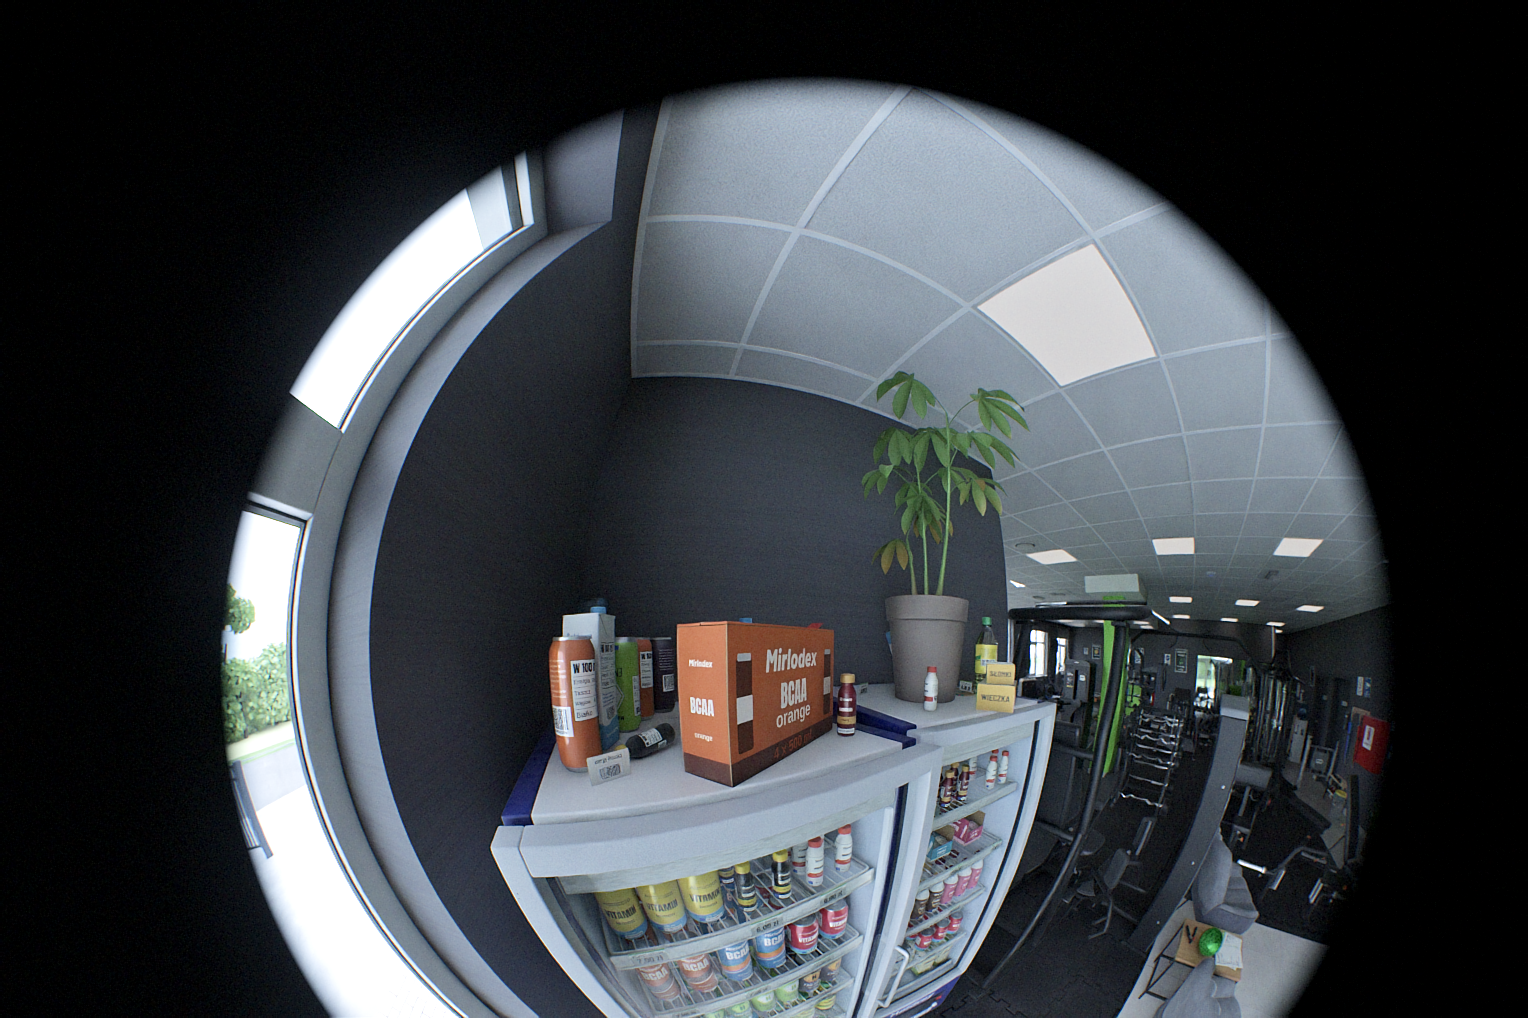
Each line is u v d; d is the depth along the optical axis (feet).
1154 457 2.070
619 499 2.853
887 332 2.126
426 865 0.295
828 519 3.830
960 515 4.718
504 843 0.486
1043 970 3.014
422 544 0.422
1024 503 6.255
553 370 0.847
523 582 1.494
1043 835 8.209
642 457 2.869
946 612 2.568
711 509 3.286
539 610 1.821
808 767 1.339
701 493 3.216
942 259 0.751
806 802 1.071
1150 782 8.692
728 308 1.699
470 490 0.651
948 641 2.640
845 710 1.768
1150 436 1.701
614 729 1.472
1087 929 3.474
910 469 4.266
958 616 2.609
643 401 2.702
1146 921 2.063
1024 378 2.225
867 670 4.208
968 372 2.541
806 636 1.590
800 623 3.812
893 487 4.164
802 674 1.570
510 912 0.728
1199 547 3.479
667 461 2.999
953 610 2.576
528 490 1.262
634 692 1.710
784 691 1.423
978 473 4.907
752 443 3.353
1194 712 11.550
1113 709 2.899
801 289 1.490
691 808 0.948
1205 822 1.645
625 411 2.639
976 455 4.738
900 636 2.816
